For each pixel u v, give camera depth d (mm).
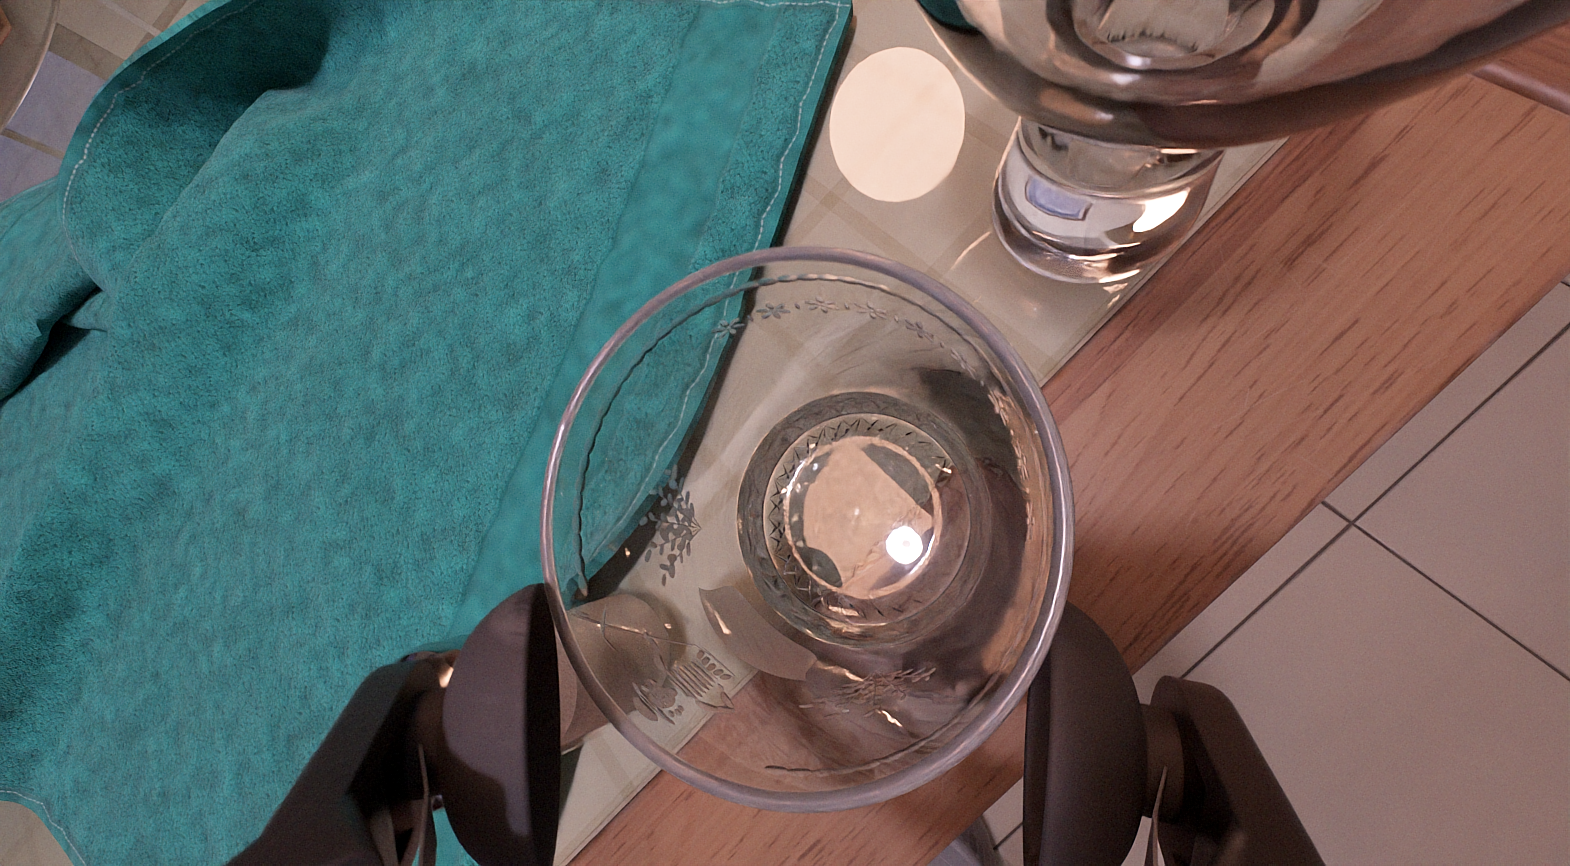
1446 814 647
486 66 255
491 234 236
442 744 68
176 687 247
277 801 218
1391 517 708
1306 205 149
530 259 226
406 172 260
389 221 258
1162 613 143
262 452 257
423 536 219
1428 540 693
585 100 232
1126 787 63
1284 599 726
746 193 200
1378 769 671
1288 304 146
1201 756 63
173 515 268
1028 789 90
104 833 245
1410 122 145
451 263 240
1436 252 138
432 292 241
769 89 204
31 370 332
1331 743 688
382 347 244
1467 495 689
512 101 246
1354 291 142
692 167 209
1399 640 685
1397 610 691
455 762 65
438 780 72
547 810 87
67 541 259
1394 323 138
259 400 264
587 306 213
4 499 319
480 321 229
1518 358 696
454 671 73
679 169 211
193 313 258
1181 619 141
